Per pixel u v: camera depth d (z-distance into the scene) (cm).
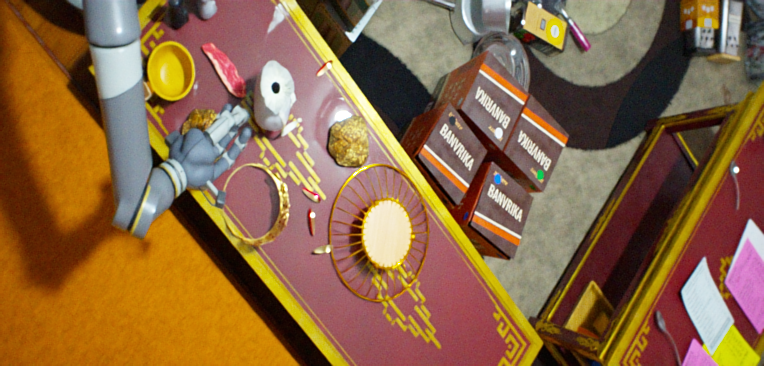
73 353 147.8
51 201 146.9
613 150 254.9
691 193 202.2
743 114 206.9
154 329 154.0
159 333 154.3
